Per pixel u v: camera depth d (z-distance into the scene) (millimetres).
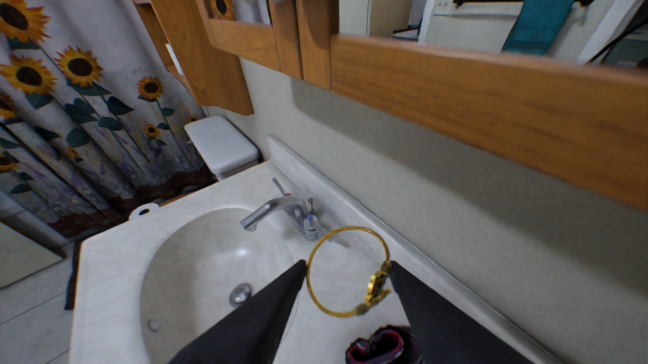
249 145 932
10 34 989
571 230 201
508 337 289
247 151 896
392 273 139
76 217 1445
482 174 242
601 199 176
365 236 480
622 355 213
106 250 513
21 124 1067
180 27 545
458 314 89
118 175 1426
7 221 1266
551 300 244
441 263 359
